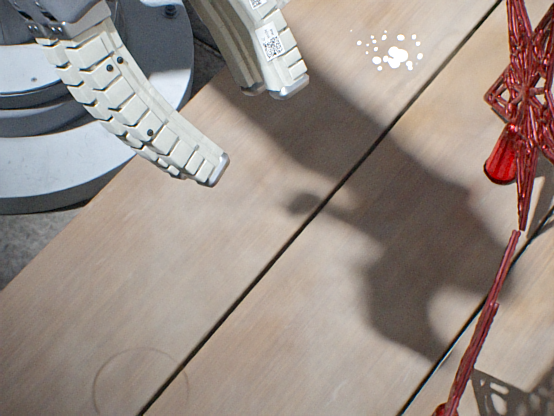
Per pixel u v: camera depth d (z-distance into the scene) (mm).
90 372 845
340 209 920
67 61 605
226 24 649
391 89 980
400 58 995
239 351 857
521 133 876
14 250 1748
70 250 894
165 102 605
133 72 593
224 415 832
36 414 828
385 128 962
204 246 900
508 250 755
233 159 940
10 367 844
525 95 856
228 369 850
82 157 1775
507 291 890
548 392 850
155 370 847
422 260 901
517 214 900
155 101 602
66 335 859
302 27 1010
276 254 900
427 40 1008
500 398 847
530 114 854
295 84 641
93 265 888
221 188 926
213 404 836
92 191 1783
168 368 849
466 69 994
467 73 992
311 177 934
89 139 1792
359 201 925
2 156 1771
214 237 904
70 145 1785
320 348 861
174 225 908
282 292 882
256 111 964
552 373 858
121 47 588
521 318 879
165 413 832
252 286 893
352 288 886
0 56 1744
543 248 910
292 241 915
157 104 602
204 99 968
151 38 1893
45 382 840
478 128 964
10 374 842
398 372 854
